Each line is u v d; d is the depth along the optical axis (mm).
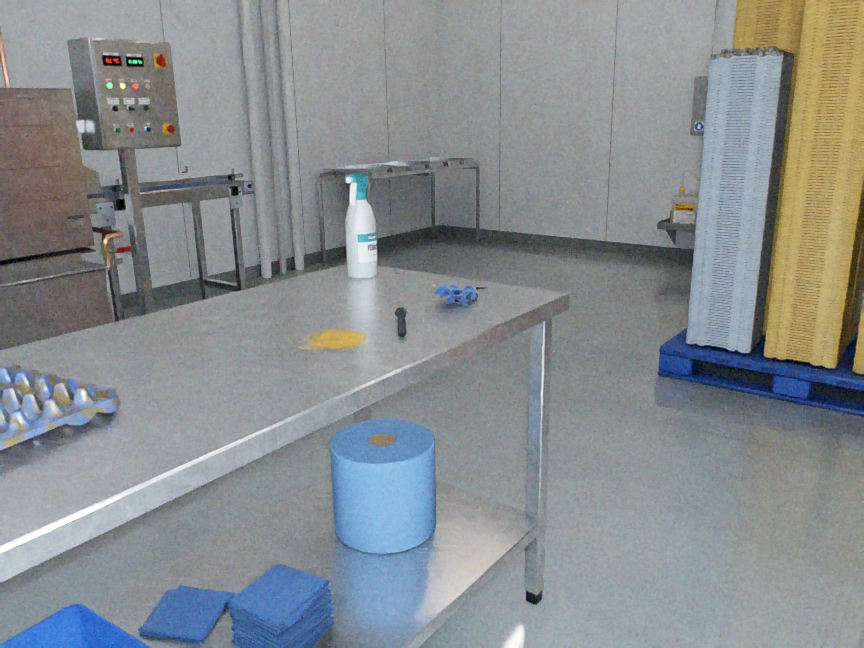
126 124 3429
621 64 6154
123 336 1441
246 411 1067
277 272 6005
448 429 2995
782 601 1923
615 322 4448
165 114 3582
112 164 4735
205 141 5267
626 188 6380
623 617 1873
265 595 1432
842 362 3243
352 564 1697
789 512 2342
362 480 1685
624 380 3500
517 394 3350
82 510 808
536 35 6557
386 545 1727
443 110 7353
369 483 1683
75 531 802
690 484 2526
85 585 2038
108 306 3363
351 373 1215
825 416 3057
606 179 6473
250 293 1769
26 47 4213
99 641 1340
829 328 3119
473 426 3019
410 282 1855
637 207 6360
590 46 6280
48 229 3325
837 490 2470
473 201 7389
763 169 3135
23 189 3196
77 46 3308
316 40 5959
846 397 3251
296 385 1166
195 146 5208
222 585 1629
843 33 2843
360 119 6514
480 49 6935
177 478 900
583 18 6260
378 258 6514
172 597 1577
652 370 3626
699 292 3425
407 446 1754
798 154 3046
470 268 6037
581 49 6334
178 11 4940
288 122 5751
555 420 3064
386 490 1687
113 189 3718
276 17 5602
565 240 6856
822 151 2991
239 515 2380
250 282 5671
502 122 6975
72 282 3210
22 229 3234
